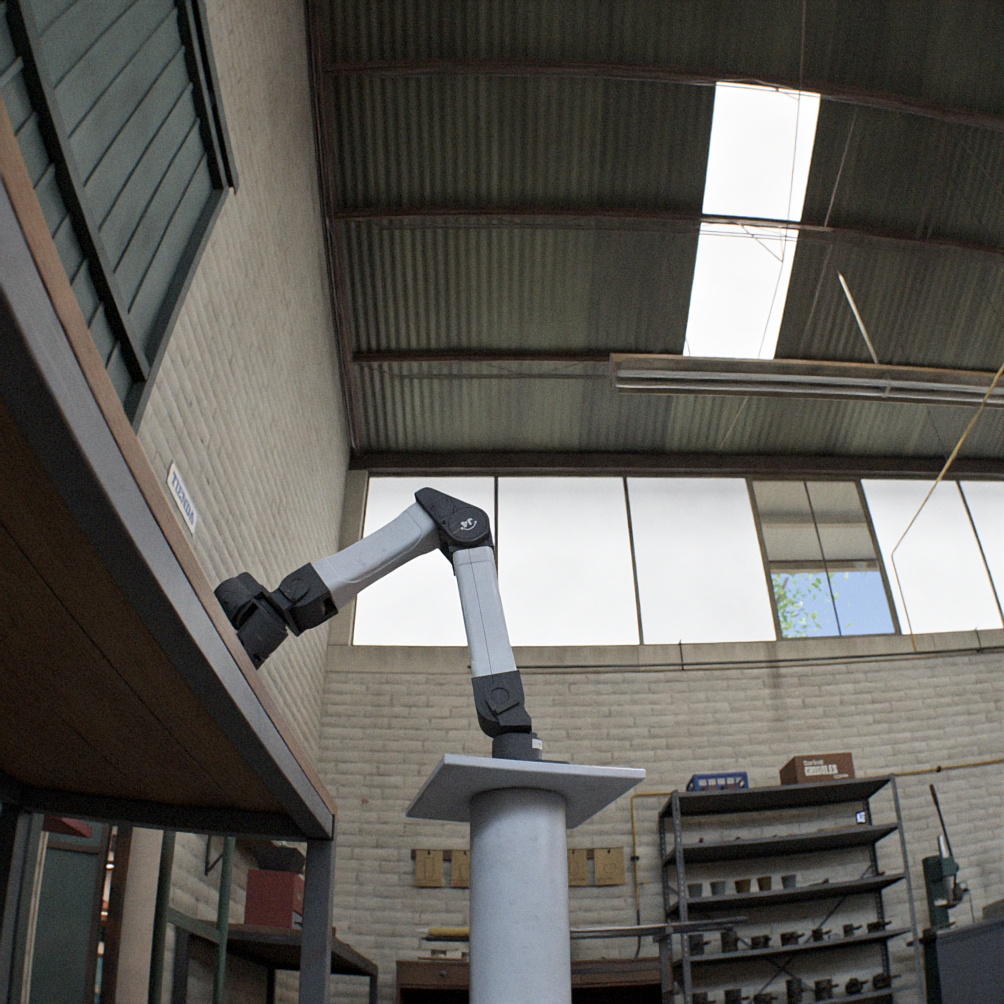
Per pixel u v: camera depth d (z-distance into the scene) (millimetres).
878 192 5459
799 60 4829
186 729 959
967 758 5498
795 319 6225
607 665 5897
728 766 5542
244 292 3879
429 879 5038
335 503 6401
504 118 5163
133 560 577
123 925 2587
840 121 5100
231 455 3786
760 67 4872
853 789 5150
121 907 2607
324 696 5820
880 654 5925
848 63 4804
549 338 6360
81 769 1130
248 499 4060
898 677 5906
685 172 5427
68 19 1665
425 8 4647
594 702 5828
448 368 6531
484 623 1133
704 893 5026
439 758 5577
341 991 4628
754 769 5523
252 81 3687
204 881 3144
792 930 4852
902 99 4918
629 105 5104
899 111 4999
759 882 4723
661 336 6343
